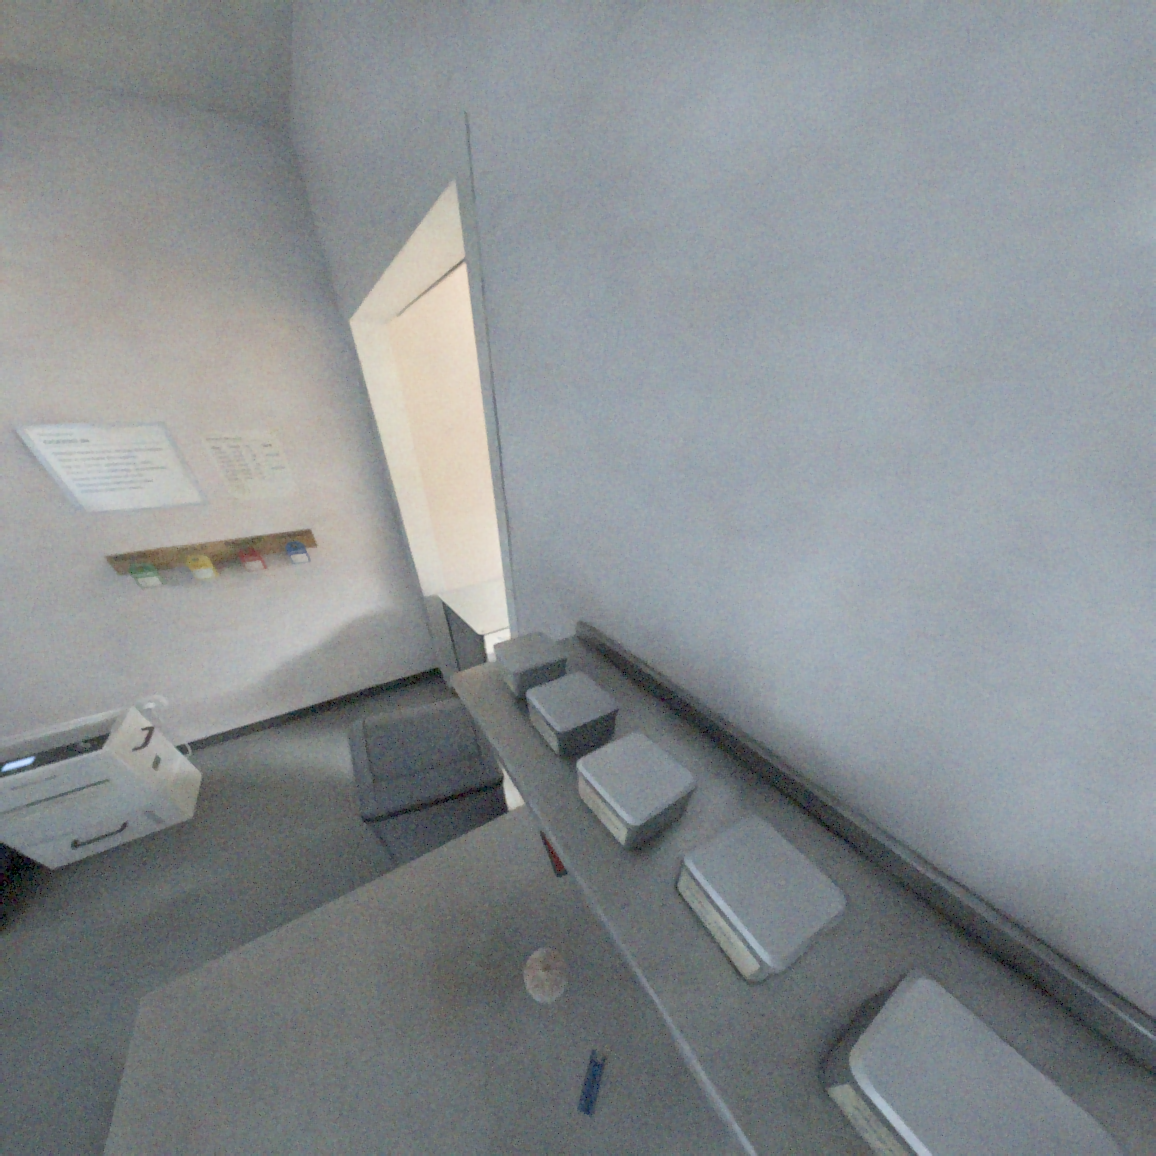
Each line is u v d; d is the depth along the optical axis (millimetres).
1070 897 210
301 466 1478
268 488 1461
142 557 1372
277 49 833
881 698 258
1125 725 174
